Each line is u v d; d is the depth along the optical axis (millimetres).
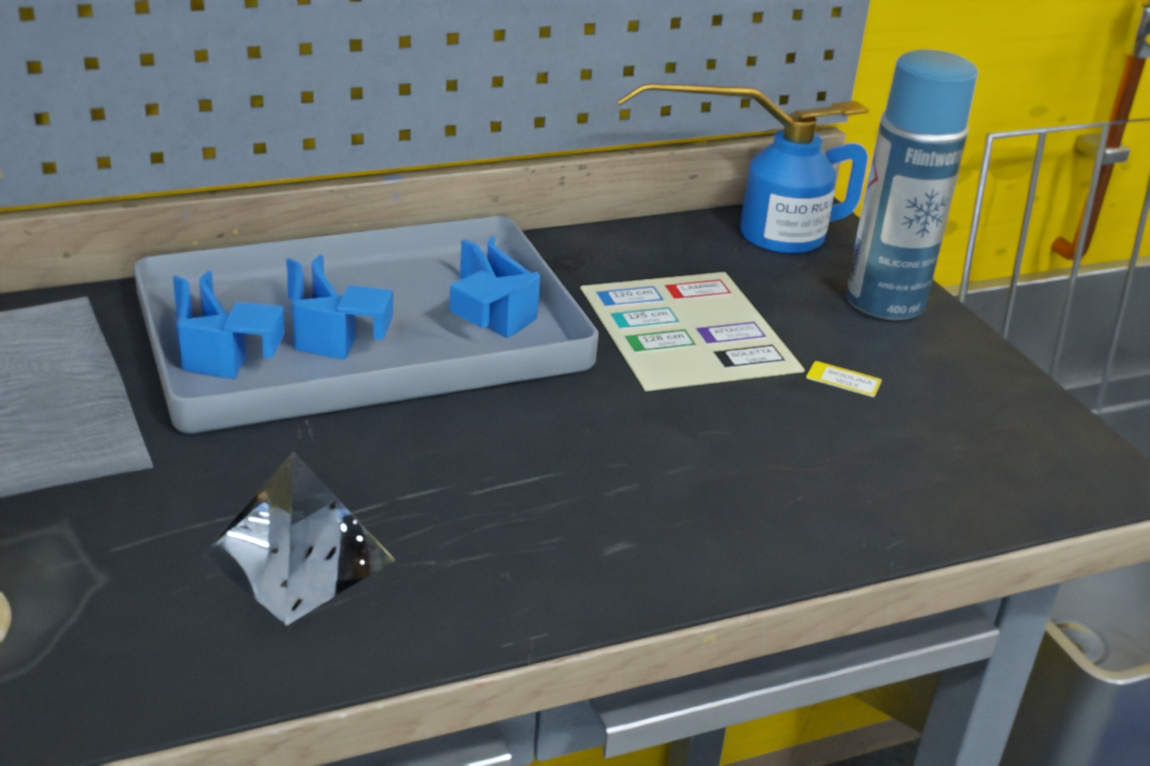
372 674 745
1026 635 1016
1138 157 1438
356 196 1111
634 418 963
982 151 1355
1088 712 1192
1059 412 1005
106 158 1038
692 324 1073
